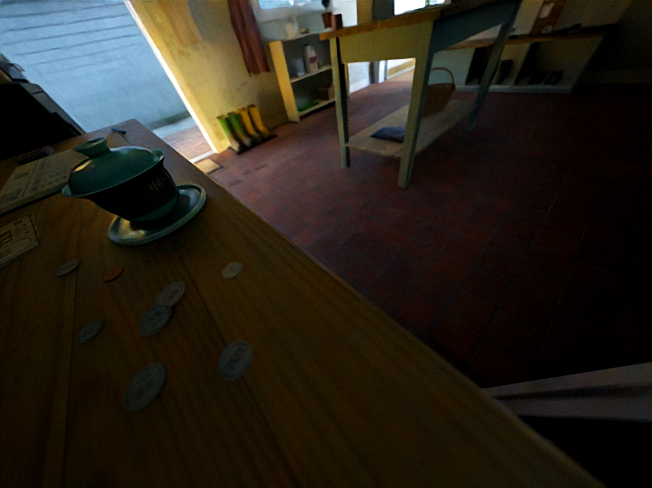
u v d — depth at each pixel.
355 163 1.785
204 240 0.208
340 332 0.124
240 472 0.090
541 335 0.713
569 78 2.179
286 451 0.092
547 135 1.589
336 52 1.175
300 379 0.111
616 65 1.981
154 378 0.122
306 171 1.832
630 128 1.473
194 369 0.123
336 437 0.093
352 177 1.634
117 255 0.214
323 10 2.586
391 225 1.198
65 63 3.086
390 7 1.058
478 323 0.771
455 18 0.926
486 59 2.565
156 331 0.143
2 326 0.172
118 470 0.097
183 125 3.954
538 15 2.008
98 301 0.174
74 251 0.233
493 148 1.588
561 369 0.644
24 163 0.569
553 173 1.278
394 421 0.093
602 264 0.846
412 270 0.971
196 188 0.271
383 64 3.551
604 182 1.156
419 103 1.027
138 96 3.753
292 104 2.727
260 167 2.050
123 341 0.144
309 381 0.109
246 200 1.658
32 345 0.154
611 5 1.819
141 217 0.215
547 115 1.814
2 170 0.575
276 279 0.159
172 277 0.179
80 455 0.104
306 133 2.512
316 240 1.214
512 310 0.783
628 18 1.808
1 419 0.122
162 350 0.135
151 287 0.175
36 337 0.159
